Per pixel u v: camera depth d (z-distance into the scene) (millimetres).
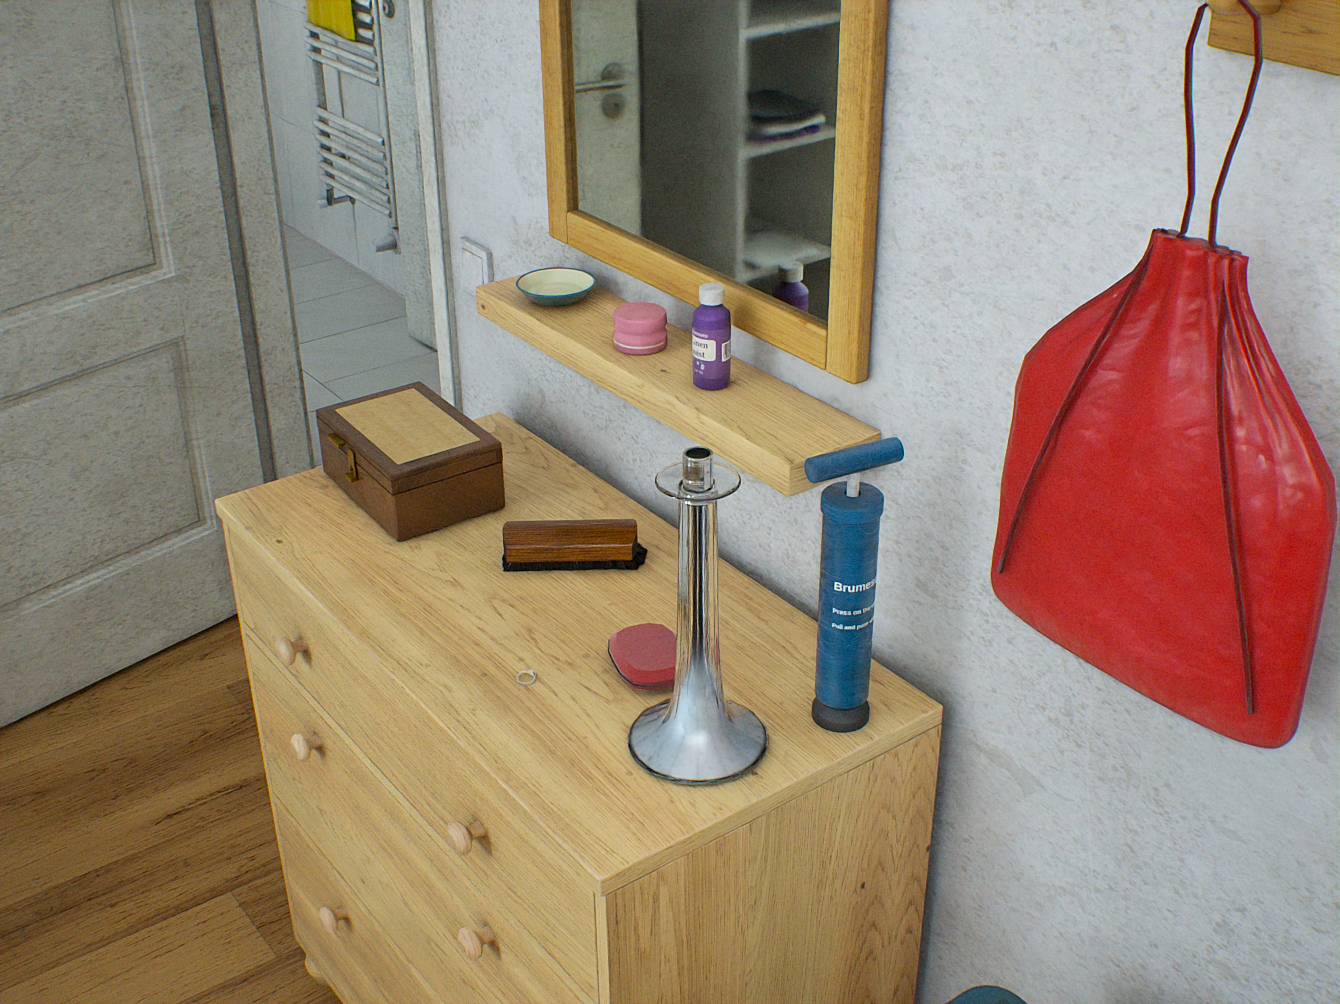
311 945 2371
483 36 2046
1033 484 1347
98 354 2909
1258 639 1202
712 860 1512
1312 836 1323
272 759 2228
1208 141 1204
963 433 1530
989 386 1482
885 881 1715
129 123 2808
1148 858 1494
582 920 1495
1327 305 1163
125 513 3071
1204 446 1191
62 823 2790
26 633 2987
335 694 1902
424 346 4650
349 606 1826
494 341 2278
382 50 4431
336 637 1835
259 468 3279
